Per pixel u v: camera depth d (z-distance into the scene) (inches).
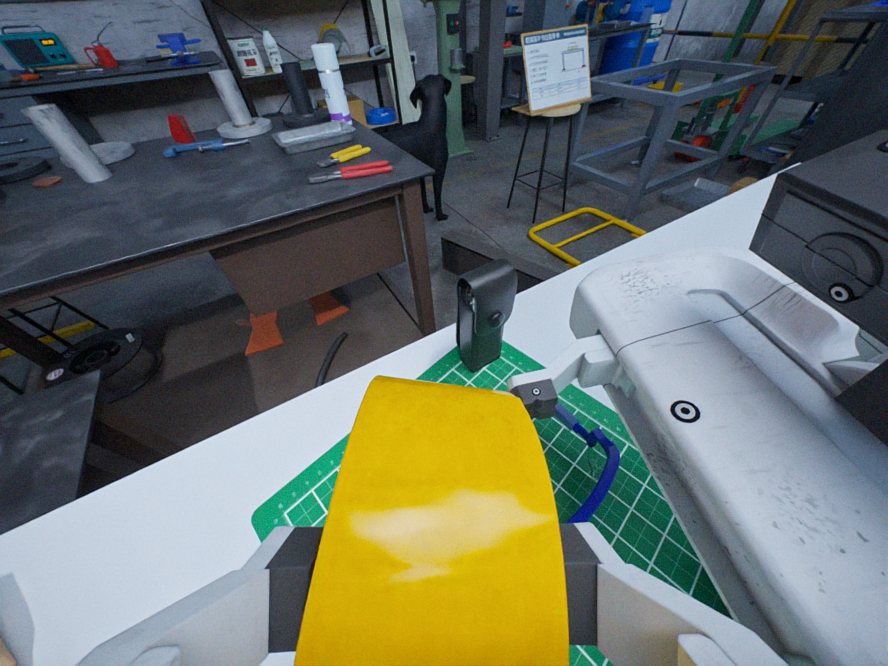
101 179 32.12
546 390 5.12
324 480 11.12
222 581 2.47
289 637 2.64
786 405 4.08
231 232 25.82
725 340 4.82
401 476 2.79
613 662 2.58
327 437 12.30
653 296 5.59
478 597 2.39
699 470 3.84
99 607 9.20
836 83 84.30
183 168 33.53
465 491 2.79
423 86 66.85
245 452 12.06
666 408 4.32
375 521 2.54
